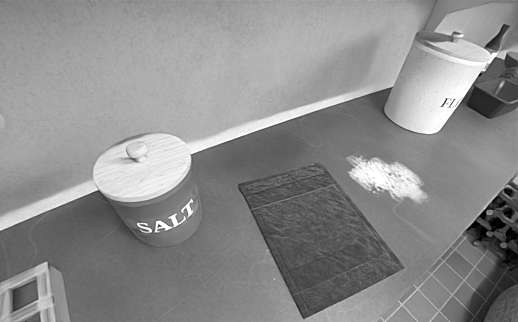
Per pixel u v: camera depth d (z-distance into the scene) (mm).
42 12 227
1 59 233
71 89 296
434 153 533
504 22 907
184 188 295
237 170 465
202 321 295
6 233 355
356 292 321
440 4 564
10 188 331
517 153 561
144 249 352
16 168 319
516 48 1055
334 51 512
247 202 411
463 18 703
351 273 338
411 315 1155
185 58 354
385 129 582
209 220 390
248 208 408
